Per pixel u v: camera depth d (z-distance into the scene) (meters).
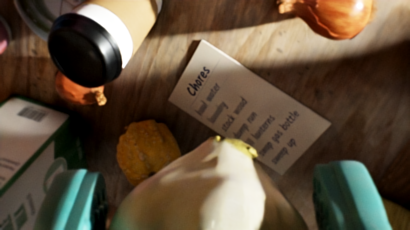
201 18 0.492
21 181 0.572
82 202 0.119
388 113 0.466
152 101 0.582
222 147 0.133
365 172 0.124
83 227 0.115
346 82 0.466
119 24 0.430
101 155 0.676
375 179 0.513
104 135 0.651
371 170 0.509
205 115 0.557
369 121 0.479
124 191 0.699
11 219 0.574
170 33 0.517
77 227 0.112
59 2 0.544
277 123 0.522
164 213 0.115
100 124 0.642
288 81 0.491
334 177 0.122
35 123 0.632
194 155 0.132
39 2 0.554
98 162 0.687
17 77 0.657
